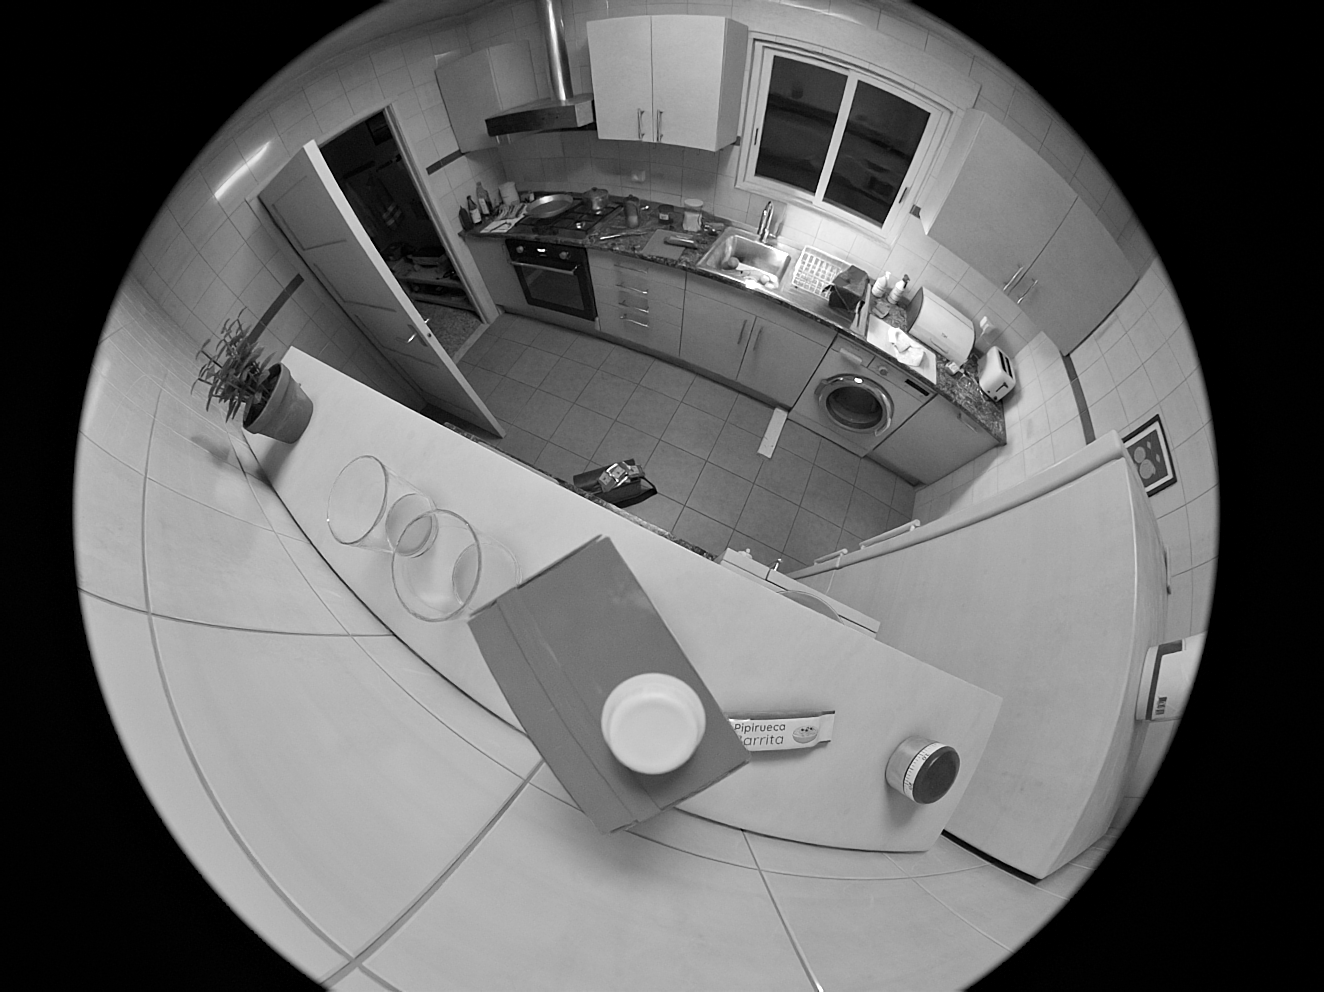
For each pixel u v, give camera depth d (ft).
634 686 0.318
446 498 1.059
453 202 4.758
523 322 8.143
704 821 0.774
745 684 0.885
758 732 0.783
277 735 0.264
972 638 1.401
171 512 0.300
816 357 5.146
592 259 5.329
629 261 5.081
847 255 4.467
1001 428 3.817
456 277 6.953
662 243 4.842
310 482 1.103
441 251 6.861
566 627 0.343
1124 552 0.443
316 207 1.638
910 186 2.659
